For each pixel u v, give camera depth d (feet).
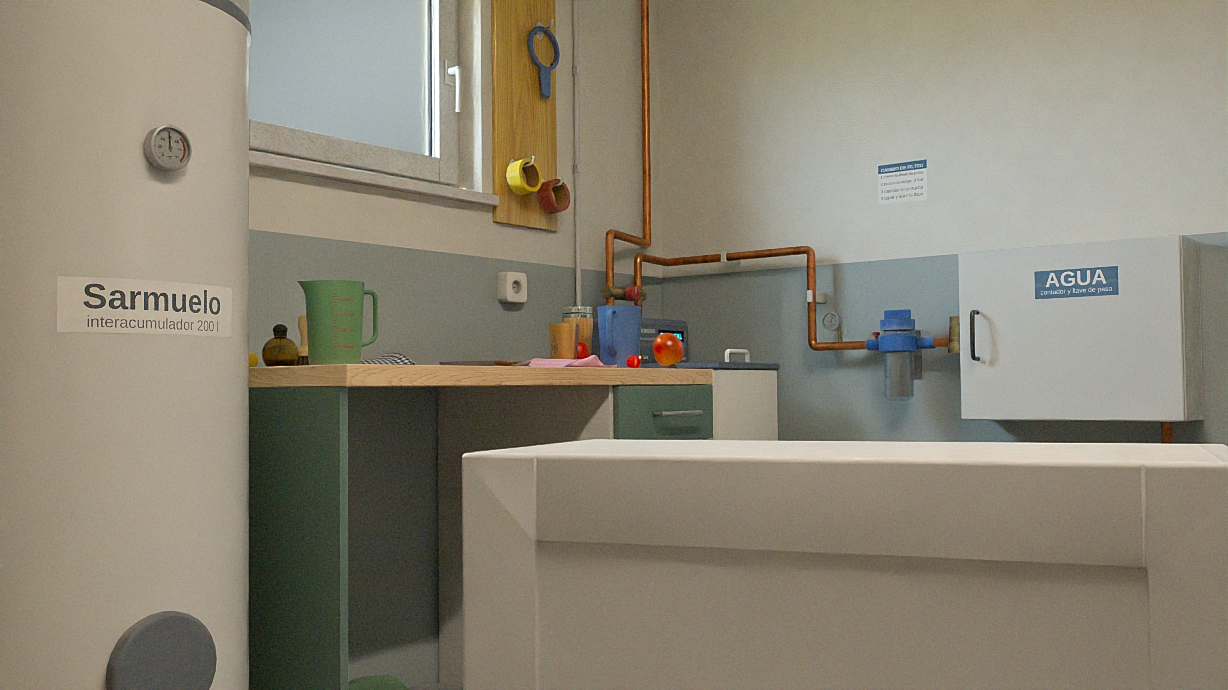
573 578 3.969
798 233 11.749
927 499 3.501
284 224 8.886
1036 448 4.057
